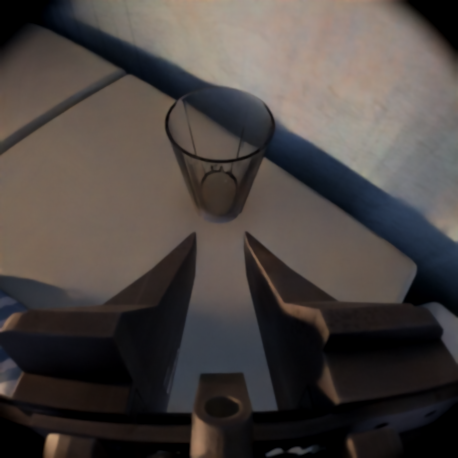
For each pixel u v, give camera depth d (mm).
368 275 225
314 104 270
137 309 59
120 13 366
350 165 293
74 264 221
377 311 51
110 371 53
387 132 235
